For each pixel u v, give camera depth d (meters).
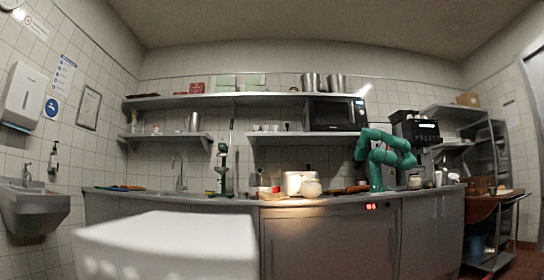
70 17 0.927
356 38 2.157
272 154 1.967
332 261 1.228
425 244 1.233
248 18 1.889
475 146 2.040
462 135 2.063
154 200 1.225
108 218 1.216
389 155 1.355
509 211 1.376
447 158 1.999
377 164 1.438
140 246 0.389
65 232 0.957
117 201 1.247
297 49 2.200
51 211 0.660
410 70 2.206
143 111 2.023
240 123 2.018
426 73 2.212
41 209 0.590
